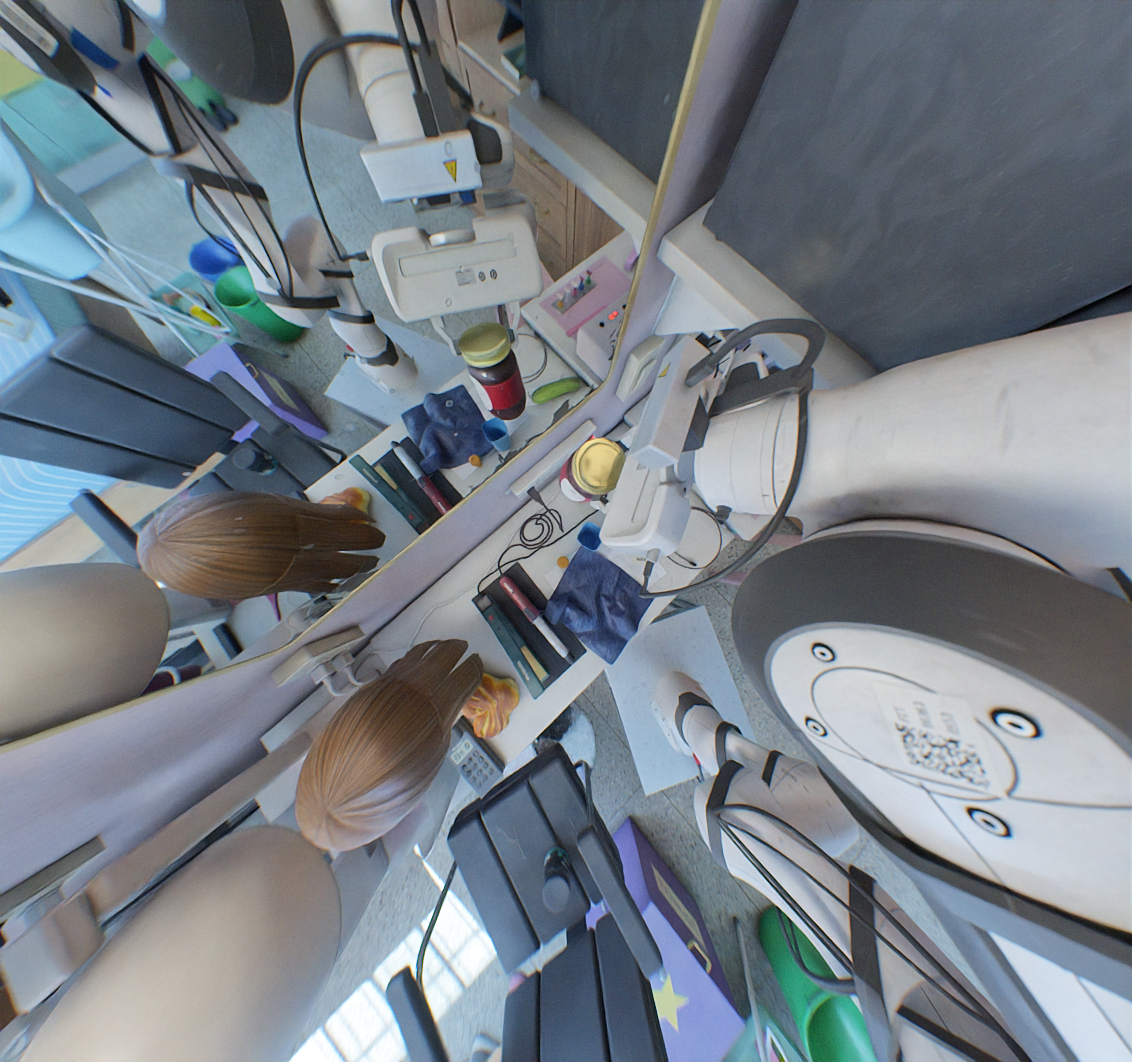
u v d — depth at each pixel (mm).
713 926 1161
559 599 632
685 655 758
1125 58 107
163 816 592
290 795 536
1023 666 55
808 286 222
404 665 436
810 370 143
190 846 365
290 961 310
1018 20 115
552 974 689
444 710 383
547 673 617
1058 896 58
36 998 259
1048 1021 67
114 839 486
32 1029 357
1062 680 53
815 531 153
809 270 215
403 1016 559
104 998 257
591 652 641
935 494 107
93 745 250
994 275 157
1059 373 84
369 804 284
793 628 87
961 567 68
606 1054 556
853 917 264
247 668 344
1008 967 69
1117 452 77
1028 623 58
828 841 358
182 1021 257
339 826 275
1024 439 88
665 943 896
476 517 520
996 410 91
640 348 423
